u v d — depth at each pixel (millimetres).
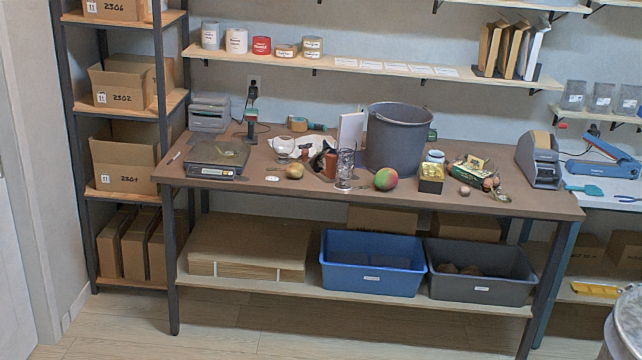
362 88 2886
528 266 2649
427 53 2788
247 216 3198
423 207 2317
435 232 2986
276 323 2906
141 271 2959
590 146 2846
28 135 2252
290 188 2305
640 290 1918
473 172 2431
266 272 2650
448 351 2819
